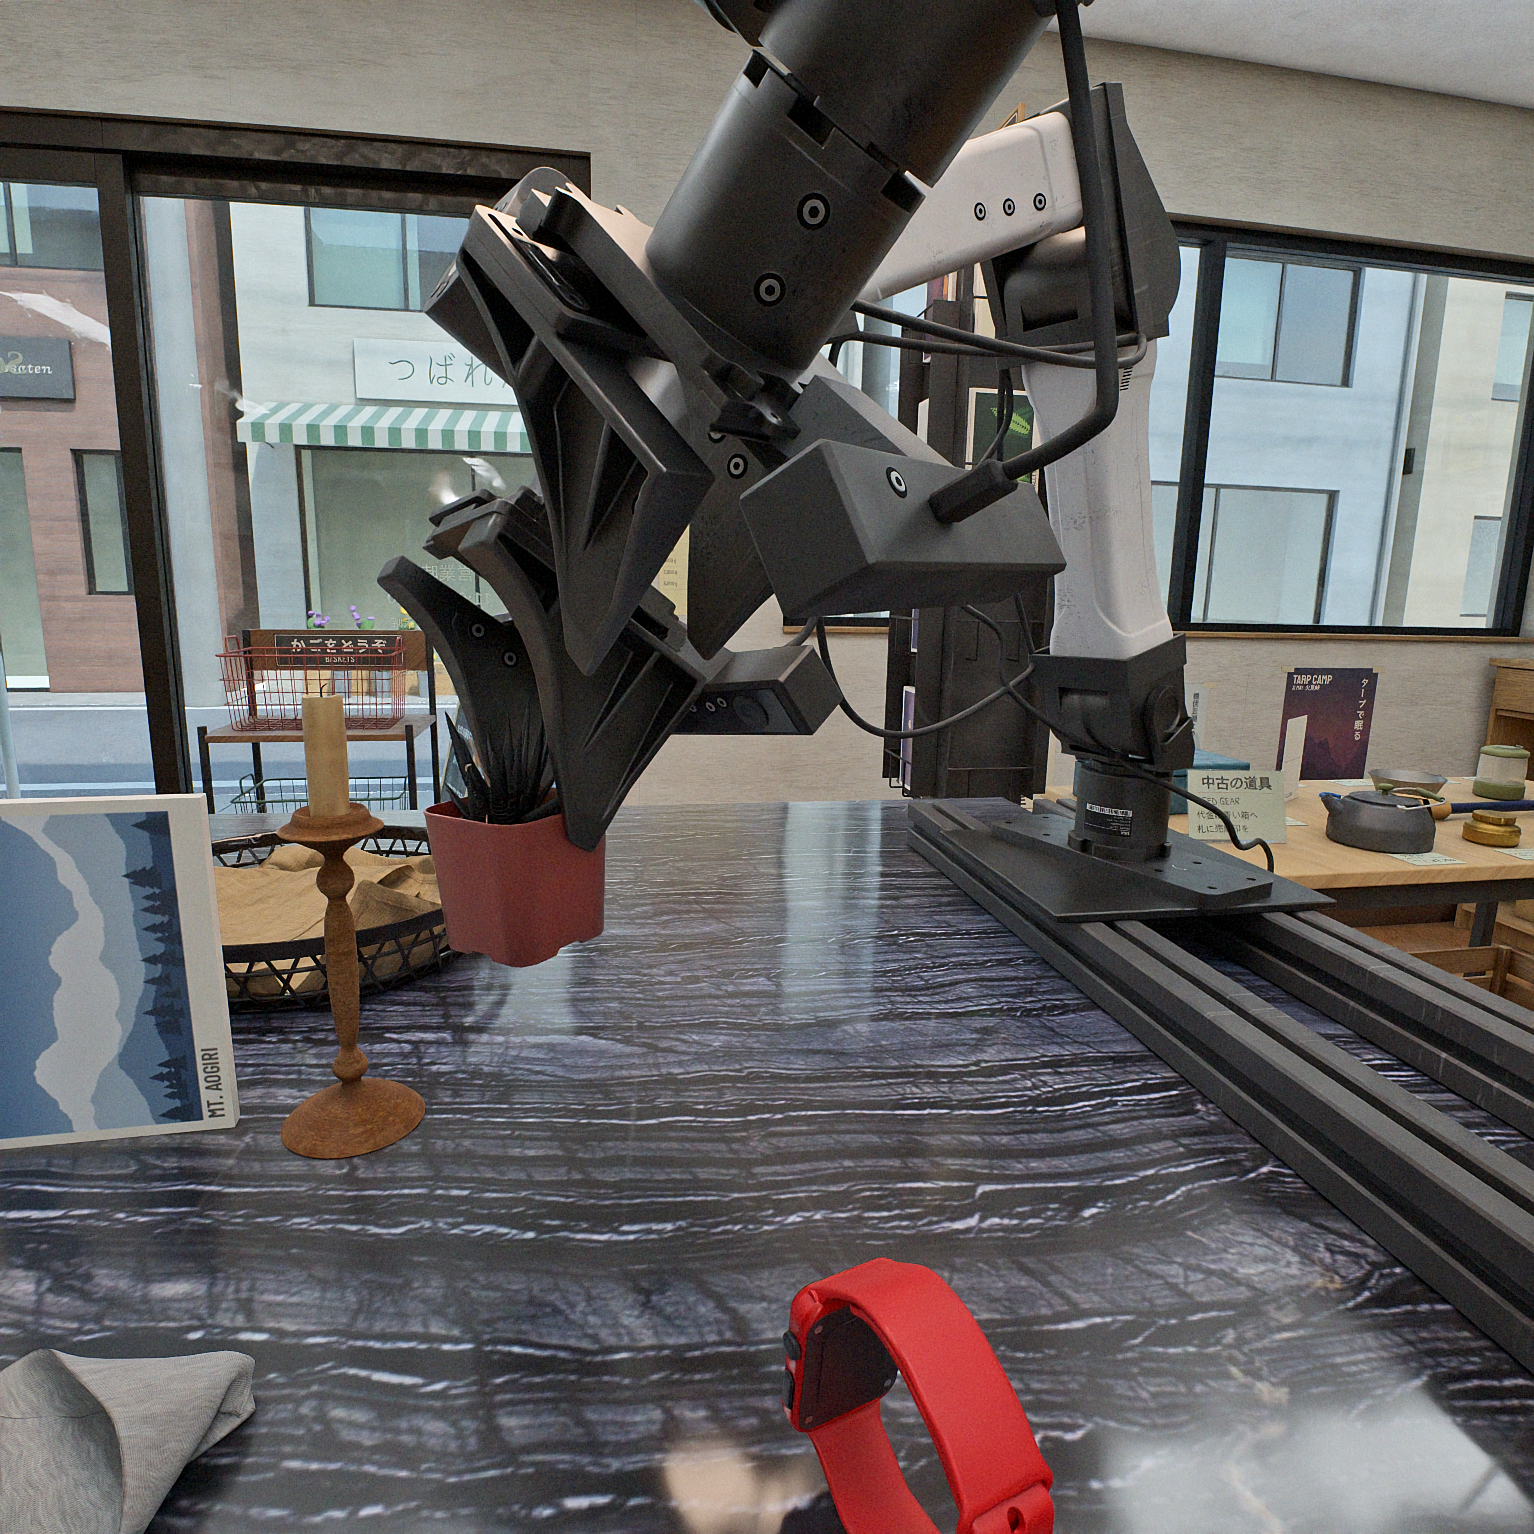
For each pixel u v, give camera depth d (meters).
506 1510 0.235
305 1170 0.371
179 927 0.378
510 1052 0.470
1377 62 2.416
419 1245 0.331
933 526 0.215
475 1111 0.417
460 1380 0.274
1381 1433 0.260
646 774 2.527
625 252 0.240
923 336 1.206
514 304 0.244
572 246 0.250
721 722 0.421
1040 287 0.531
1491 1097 0.424
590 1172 0.375
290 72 2.067
